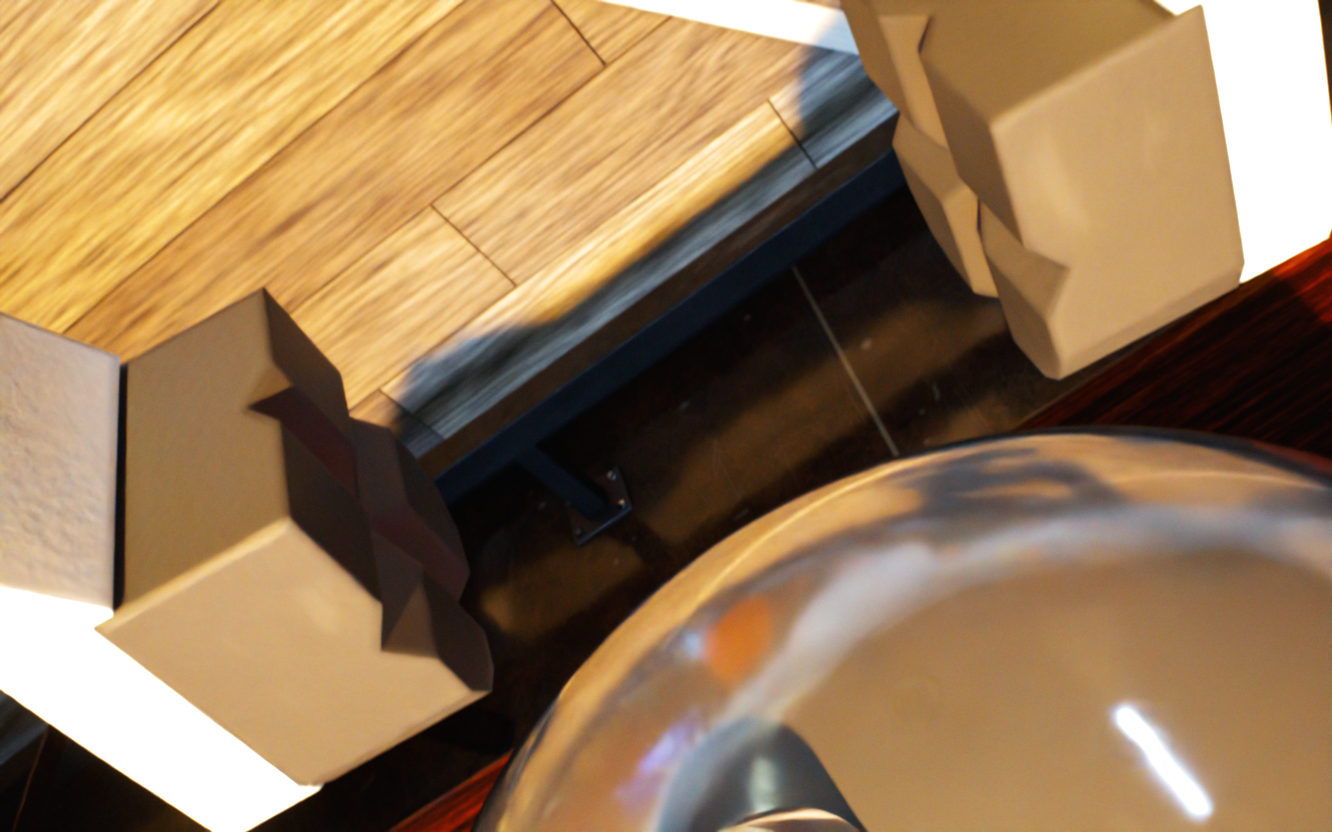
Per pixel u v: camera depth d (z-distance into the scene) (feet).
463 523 6.007
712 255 4.869
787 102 5.100
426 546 0.229
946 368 4.943
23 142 4.366
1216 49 0.170
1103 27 0.170
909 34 0.192
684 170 5.176
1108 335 0.198
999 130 0.168
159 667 0.183
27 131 4.345
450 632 0.211
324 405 0.211
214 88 4.440
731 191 5.305
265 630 0.185
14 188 4.482
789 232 4.757
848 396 5.136
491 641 5.521
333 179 4.799
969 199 0.214
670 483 5.423
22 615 0.169
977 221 0.217
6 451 0.183
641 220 5.281
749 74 4.968
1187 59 0.169
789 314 5.546
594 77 4.809
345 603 0.186
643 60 4.810
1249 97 0.176
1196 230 0.189
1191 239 0.190
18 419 0.190
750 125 5.120
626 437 5.708
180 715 0.190
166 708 0.188
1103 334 0.198
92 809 6.440
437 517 0.238
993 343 4.883
